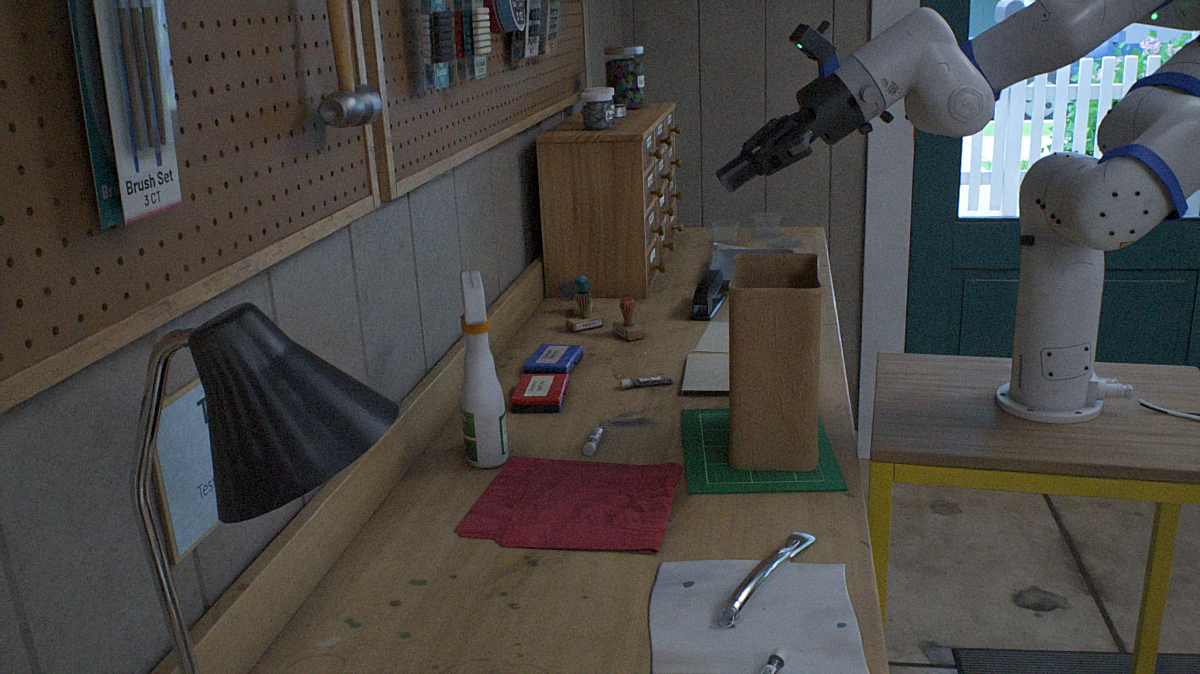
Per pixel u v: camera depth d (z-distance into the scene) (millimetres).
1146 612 1471
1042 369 1218
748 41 2924
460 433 1328
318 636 908
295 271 1008
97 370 714
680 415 1352
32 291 615
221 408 552
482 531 1074
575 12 2206
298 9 952
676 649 866
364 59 1132
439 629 911
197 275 794
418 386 1301
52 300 633
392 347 1263
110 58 626
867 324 3108
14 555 634
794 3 2869
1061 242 1187
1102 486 1117
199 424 832
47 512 664
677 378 1482
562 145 1817
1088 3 1108
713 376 1459
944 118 1131
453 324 1496
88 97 634
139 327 715
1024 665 2213
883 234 3013
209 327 549
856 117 1147
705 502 1117
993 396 1306
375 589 979
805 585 950
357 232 1155
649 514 1086
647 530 1053
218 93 819
